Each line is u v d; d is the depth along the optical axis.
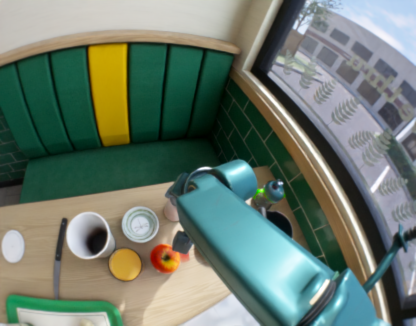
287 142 0.551
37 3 0.227
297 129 0.533
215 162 0.989
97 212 0.394
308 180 0.488
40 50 0.336
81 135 0.697
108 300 0.280
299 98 0.605
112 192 0.439
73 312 0.227
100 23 0.443
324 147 0.477
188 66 0.674
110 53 0.503
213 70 0.730
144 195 0.464
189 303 0.330
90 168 0.748
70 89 0.523
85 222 0.288
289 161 0.566
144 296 0.313
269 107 0.605
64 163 0.715
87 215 0.276
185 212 0.126
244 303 0.082
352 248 0.337
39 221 0.315
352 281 0.060
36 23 0.289
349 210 0.381
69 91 0.527
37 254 0.268
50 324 0.179
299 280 0.070
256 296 0.068
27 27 0.275
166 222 0.438
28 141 0.556
